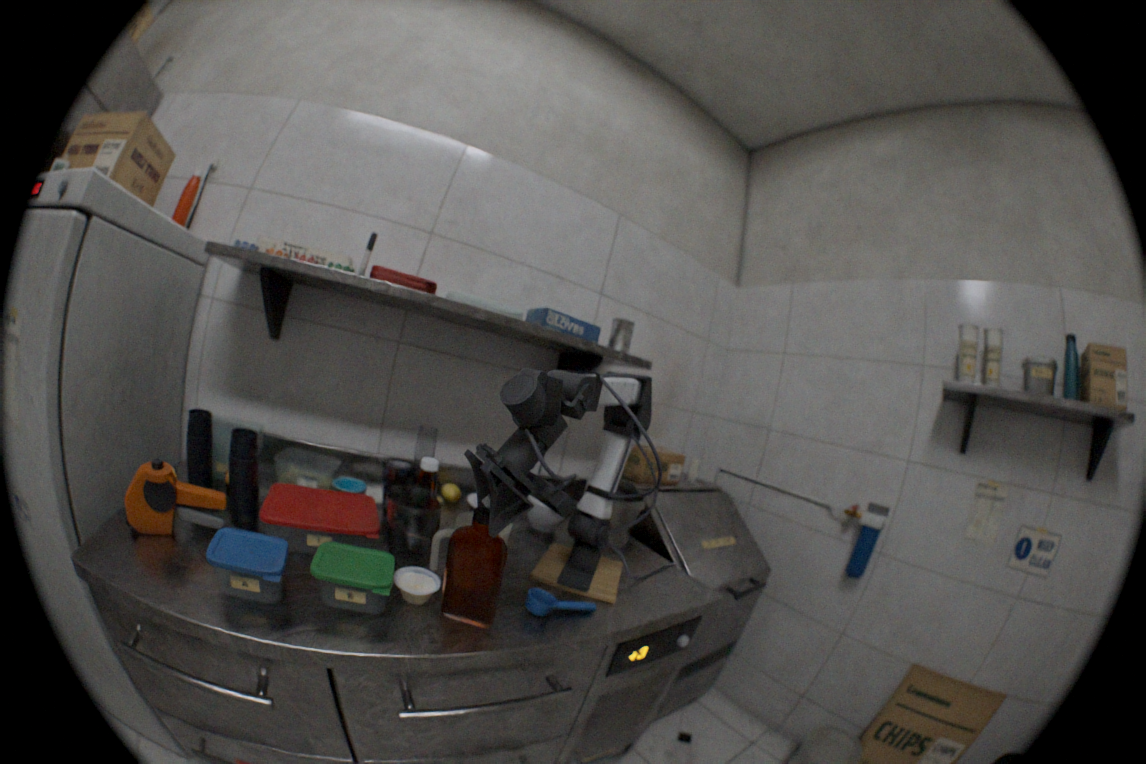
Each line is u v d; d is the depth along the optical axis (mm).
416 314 985
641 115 1301
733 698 1118
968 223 673
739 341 1661
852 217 1164
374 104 781
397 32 728
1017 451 491
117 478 268
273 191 684
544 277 1181
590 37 1111
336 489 666
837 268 1233
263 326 744
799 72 979
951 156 672
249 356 729
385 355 952
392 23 703
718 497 1336
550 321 982
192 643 184
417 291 740
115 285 226
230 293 669
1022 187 385
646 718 724
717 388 1712
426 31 781
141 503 239
